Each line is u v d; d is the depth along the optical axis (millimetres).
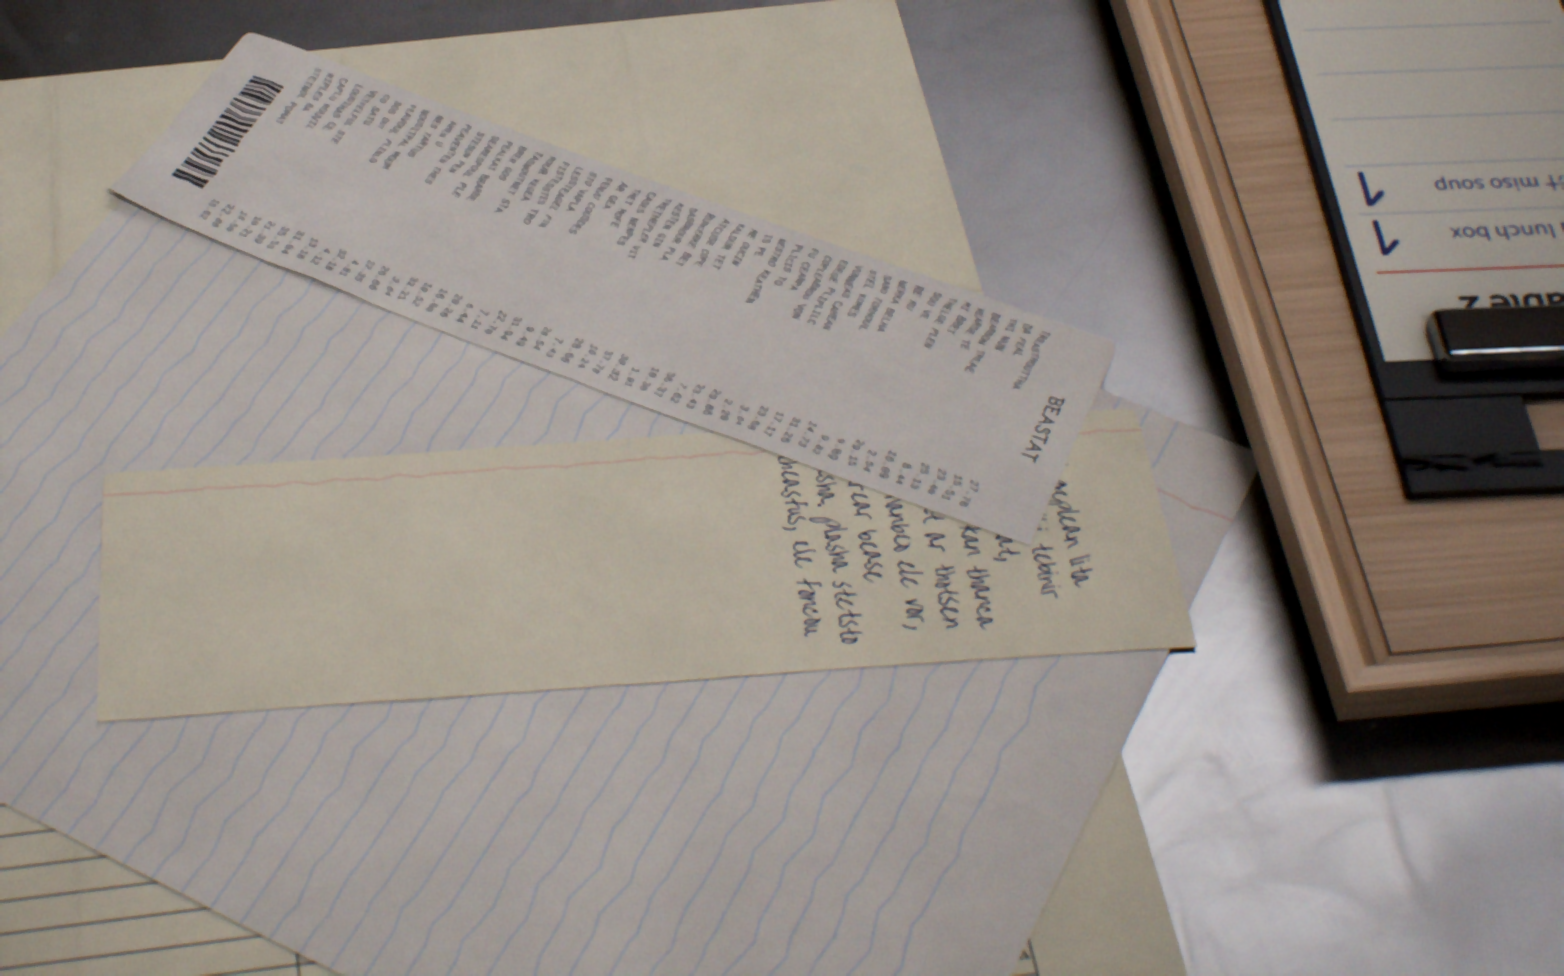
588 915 615
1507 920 618
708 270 731
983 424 700
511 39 785
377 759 639
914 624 663
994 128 767
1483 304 716
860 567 673
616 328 718
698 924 614
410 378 709
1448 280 721
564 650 657
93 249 735
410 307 722
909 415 701
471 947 610
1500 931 616
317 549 675
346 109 766
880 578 671
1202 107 765
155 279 728
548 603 665
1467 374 703
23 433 697
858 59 782
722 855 625
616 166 756
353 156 755
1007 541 678
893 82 776
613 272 730
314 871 621
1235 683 655
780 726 646
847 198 749
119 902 617
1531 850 629
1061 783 637
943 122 768
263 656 655
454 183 750
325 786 634
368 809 631
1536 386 700
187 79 775
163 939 611
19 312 722
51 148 758
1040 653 658
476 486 687
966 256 737
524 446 694
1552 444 693
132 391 705
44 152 757
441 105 768
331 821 629
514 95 772
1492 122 756
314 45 784
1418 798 637
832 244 738
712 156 758
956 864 624
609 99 771
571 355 712
